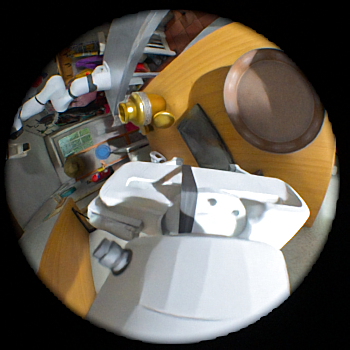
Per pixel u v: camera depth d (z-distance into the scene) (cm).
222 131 24.1
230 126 22.0
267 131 15.8
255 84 13.2
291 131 12.2
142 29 17.6
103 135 275.5
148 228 8.4
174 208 7.8
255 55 9.3
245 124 18.6
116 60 35.8
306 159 11.8
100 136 271.2
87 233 33.5
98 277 18.7
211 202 7.3
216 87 19.5
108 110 209.2
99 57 70.7
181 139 36.5
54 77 27.0
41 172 130.7
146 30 18.6
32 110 28.5
